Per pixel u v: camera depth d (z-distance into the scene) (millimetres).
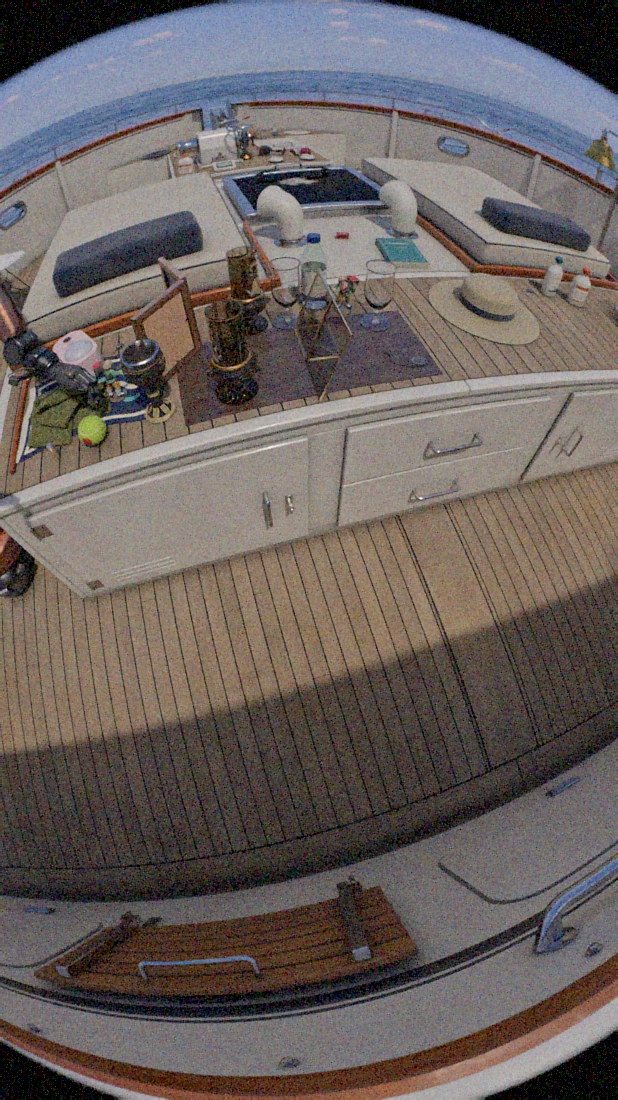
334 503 1341
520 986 230
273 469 1077
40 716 1256
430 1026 218
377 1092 115
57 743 1222
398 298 1140
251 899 868
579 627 1348
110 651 1350
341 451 1117
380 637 1360
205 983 370
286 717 1268
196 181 1440
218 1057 204
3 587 1292
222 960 391
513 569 1441
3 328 733
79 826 1113
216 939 544
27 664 1326
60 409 929
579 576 1424
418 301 1136
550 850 567
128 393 994
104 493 965
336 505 1355
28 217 2247
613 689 1250
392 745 1226
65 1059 106
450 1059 139
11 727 1234
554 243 1212
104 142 2260
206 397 973
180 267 1059
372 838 1112
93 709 1272
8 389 1052
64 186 2312
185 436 937
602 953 206
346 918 507
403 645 1348
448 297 1131
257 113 2738
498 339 1064
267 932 553
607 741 1126
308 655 1342
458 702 1270
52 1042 141
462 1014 222
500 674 1297
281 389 977
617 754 928
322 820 1141
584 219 2234
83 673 1319
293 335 1060
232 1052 218
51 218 2477
